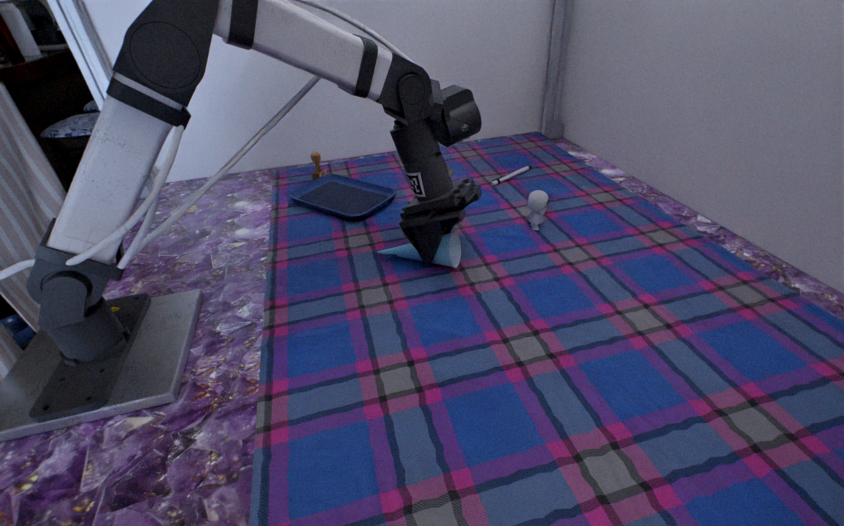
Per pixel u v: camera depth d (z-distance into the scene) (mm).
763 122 627
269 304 607
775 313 544
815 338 506
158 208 892
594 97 989
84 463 415
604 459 394
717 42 672
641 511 355
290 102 495
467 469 392
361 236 755
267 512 368
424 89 507
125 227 418
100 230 434
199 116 951
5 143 1593
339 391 472
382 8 932
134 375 486
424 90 508
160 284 662
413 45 990
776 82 599
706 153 730
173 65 379
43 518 373
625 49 866
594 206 809
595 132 1010
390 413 446
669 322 539
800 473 375
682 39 733
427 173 569
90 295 454
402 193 897
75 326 465
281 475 395
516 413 439
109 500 384
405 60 486
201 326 575
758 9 604
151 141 417
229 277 669
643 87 839
